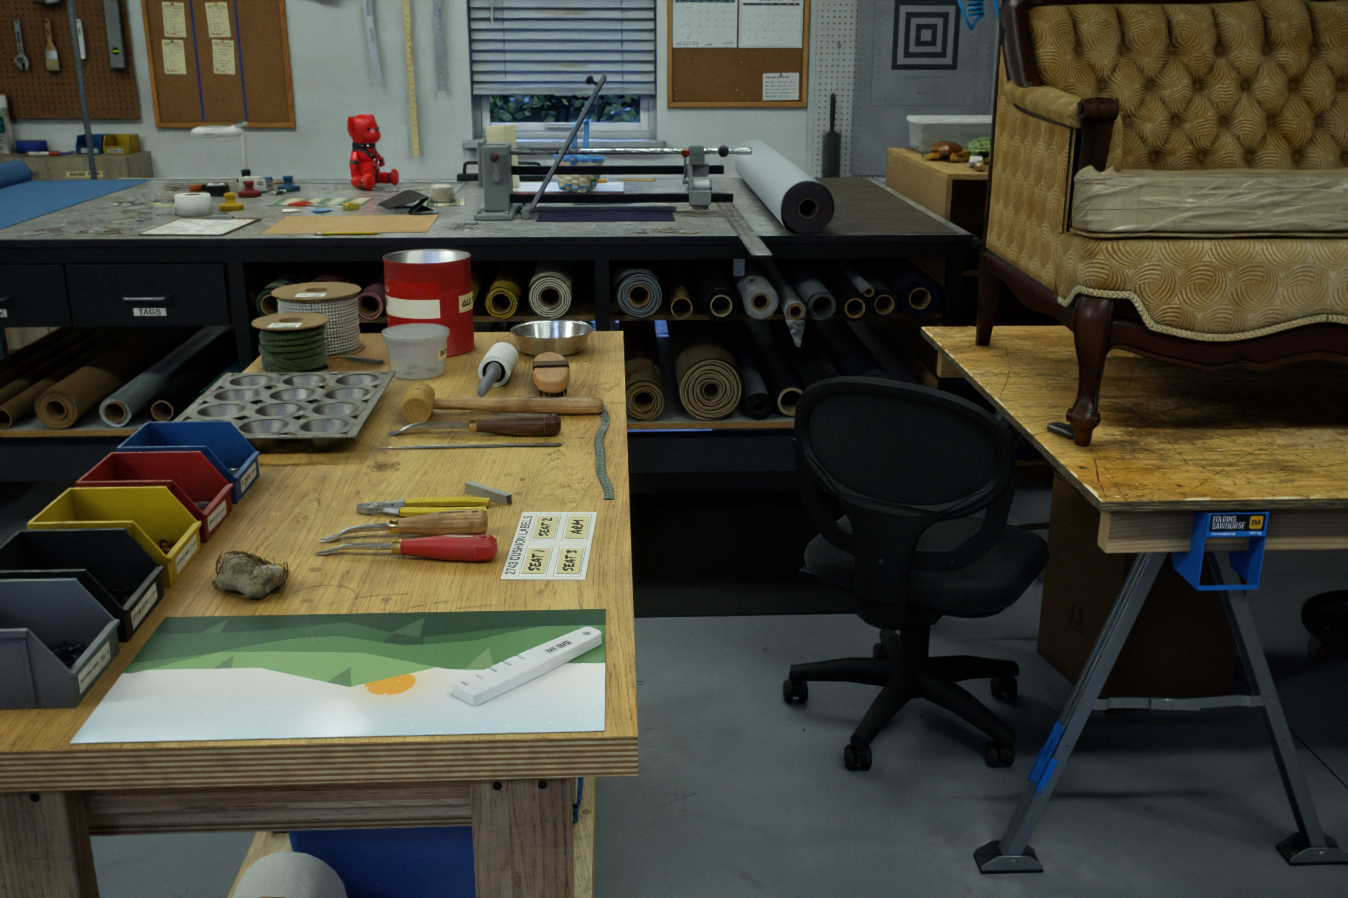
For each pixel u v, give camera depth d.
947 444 2.347
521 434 1.840
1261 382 2.653
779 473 4.308
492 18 5.564
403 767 1.064
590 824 2.047
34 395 3.672
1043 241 2.439
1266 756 2.638
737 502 4.027
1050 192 2.393
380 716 1.092
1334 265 2.108
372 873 1.819
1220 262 2.114
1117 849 2.337
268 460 1.742
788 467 3.705
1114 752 2.651
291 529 1.502
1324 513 2.059
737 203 4.085
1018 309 4.518
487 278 4.065
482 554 1.400
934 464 2.370
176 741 1.056
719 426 3.604
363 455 1.763
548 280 3.463
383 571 1.387
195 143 5.664
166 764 1.053
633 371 3.675
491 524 1.519
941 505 2.390
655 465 3.684
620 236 3.431
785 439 3.678
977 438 2.330
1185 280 2.127
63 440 3.580
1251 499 1.997
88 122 4.648
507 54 5.646
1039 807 2.251
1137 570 2.191
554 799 1.149
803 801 2.480
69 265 3.396
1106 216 2.112
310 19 5.529
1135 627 2.740
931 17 5.611
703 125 5.742
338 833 1.791
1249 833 2.385
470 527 1.474
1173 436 2.300
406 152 5.718
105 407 3.520
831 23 5.610
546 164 5.762
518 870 1.170
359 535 1.485
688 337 3.864
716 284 3.492
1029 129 2.530
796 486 4.186
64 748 1.046
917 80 5.689
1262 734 2.720
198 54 5.541
